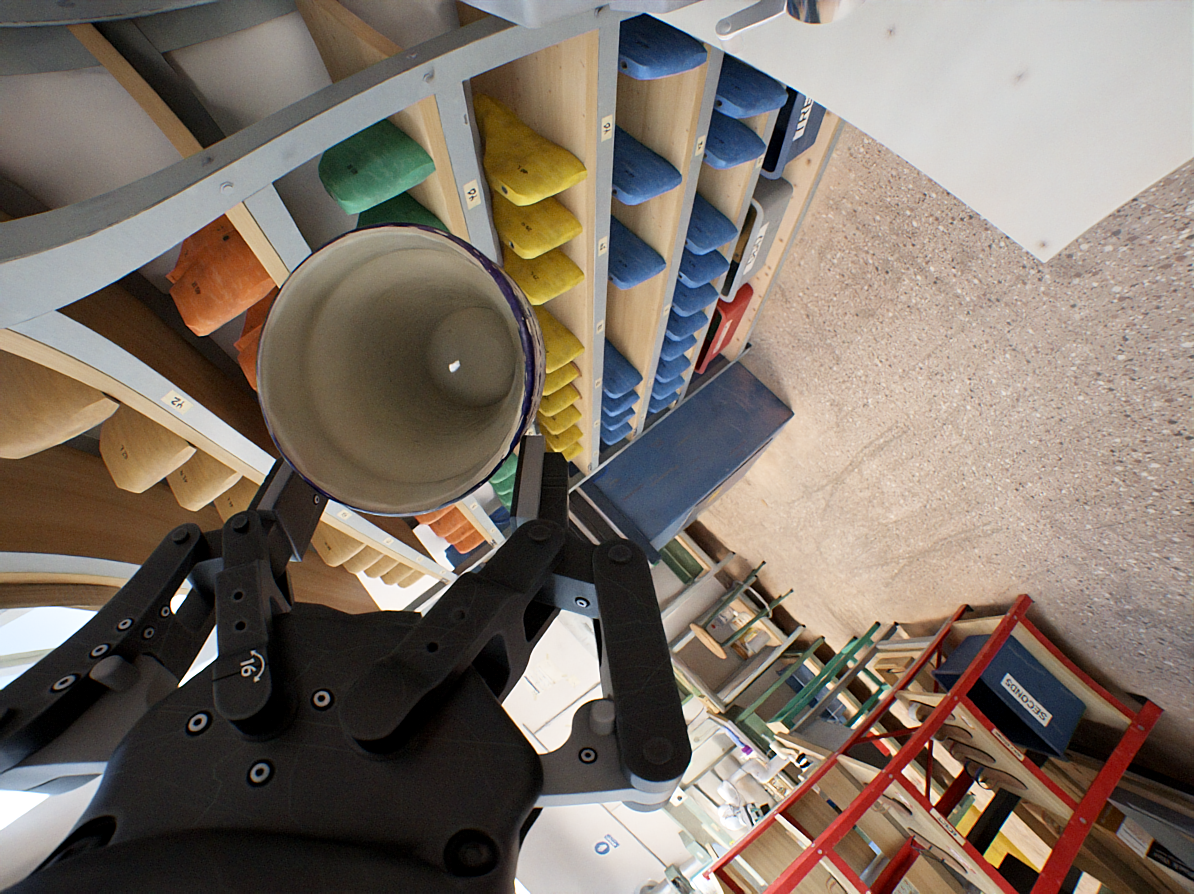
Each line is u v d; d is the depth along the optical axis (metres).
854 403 1.801
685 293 1.297
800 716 3.905
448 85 0.423
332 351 0.166
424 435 0.190
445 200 0.553
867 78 0.241
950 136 0.230
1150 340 0.879
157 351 0.549
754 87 0.723
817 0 0.194
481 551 1.832
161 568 0.112
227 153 0.349
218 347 0.759
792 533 2.889
